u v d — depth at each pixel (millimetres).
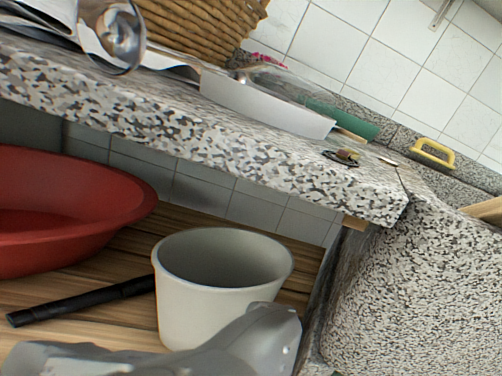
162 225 518
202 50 343
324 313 410
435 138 733
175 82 203
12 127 398
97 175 419
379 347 295
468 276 260
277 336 130
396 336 290
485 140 773
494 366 391
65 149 508
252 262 416
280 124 224
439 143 714
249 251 408
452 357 345
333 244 753
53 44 135
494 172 803
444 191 678
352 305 284
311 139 250
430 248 233
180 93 173
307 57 553
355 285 283
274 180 166
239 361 96
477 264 253
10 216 351
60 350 96
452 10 572
